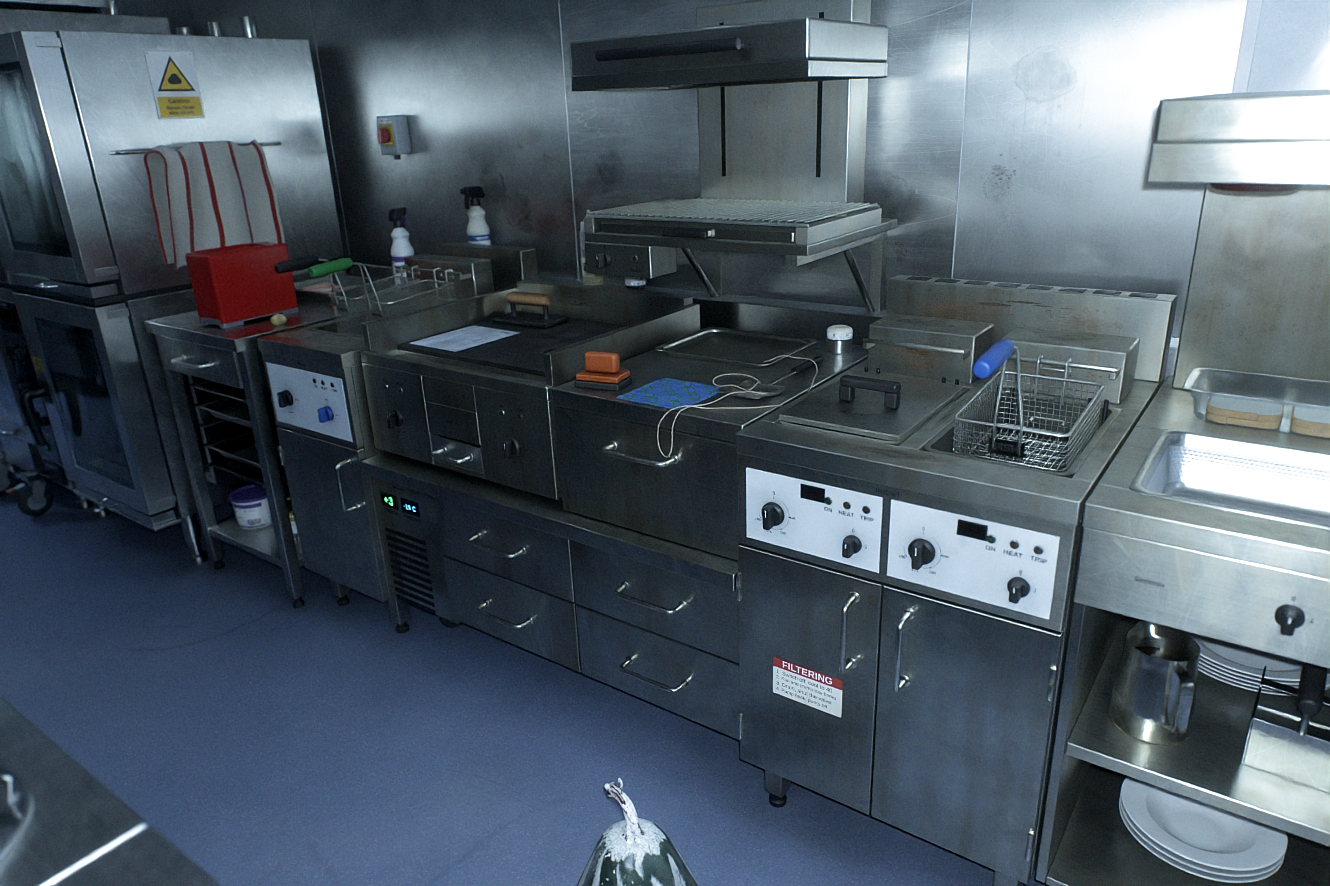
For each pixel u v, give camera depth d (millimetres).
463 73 2923
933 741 1607
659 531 1913
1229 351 1719
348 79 3265
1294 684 1533
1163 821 1636
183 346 2769
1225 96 1166
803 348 2137
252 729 2318
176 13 3780
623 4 2491
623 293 2510
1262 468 1501
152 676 2561
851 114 2064
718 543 1825
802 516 1625
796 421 1689
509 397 2063
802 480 1601
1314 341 1635
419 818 2000
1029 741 1492
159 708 2418
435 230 3238
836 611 1645
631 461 1898
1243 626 1242
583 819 1977
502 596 2321
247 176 3004
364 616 2825
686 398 1859
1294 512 1473
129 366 2874
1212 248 1684
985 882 1776
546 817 1987
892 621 1580
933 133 2105
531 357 2248
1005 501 1386
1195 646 1468
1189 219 1855
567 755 2176
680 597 1937
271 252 2778
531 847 1908
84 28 3410
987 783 1567
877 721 1668
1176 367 1781
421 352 2373
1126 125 1870
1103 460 1463
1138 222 1912
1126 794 1659
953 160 2097
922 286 2067
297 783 2121
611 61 1943
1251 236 1642
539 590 2229
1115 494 1338
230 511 3639
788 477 1617
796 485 1612
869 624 1611
